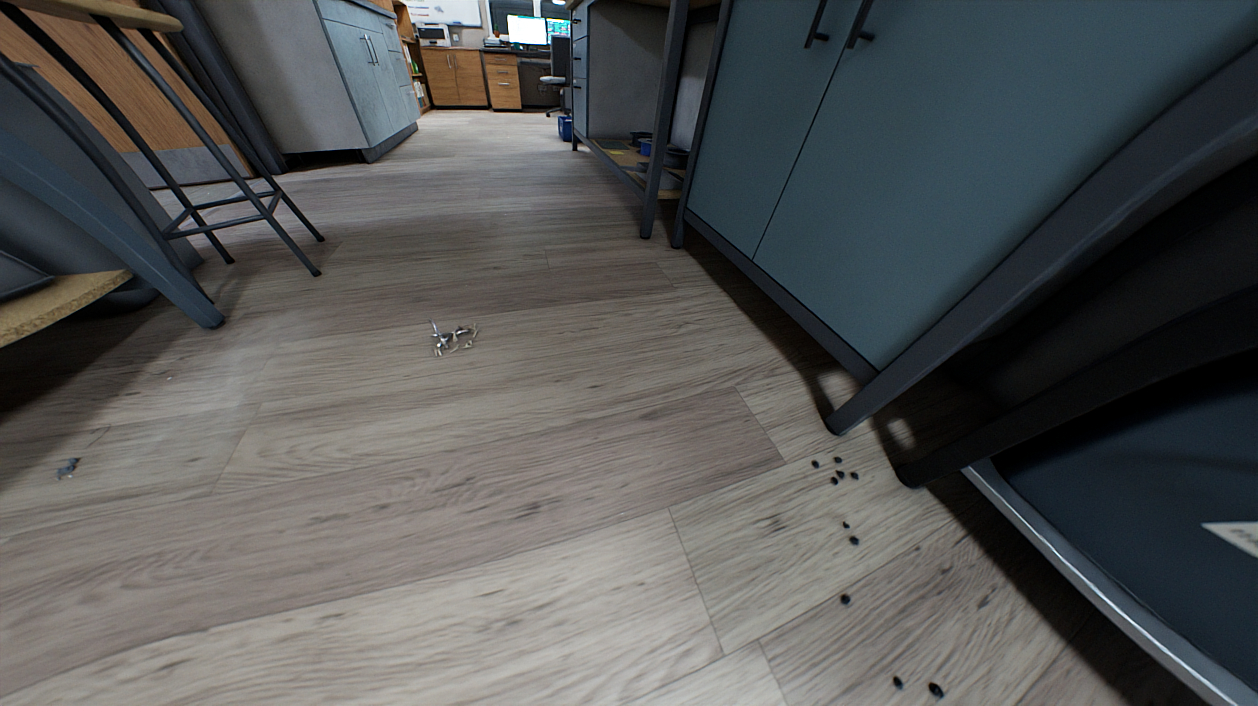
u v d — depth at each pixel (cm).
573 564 39.0
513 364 64.5
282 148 153.1
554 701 29.0
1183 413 24.8
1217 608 24.7
